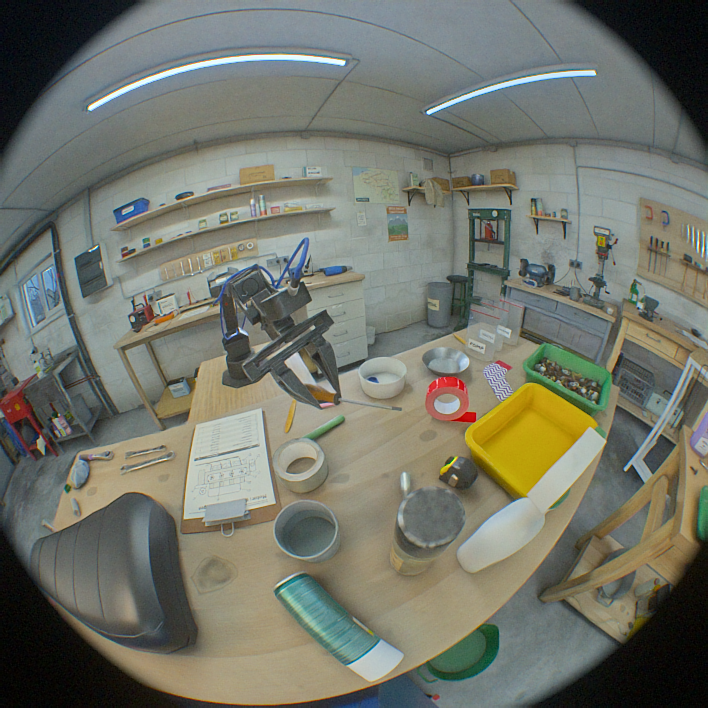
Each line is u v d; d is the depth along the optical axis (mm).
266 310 247
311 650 108
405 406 567
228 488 363
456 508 159
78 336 1161
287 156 1698
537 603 320
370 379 674
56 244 714
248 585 196
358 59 655
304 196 1944
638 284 870
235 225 1753
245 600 170
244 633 114
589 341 1588
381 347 2623
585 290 1521
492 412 426
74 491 201
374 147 2002
